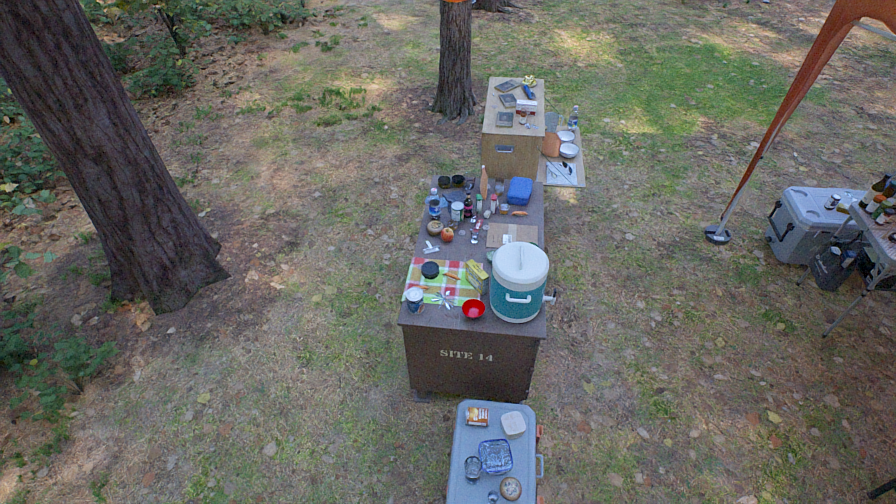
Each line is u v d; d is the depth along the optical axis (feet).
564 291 11.975
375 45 22.459
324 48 21.980
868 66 19.961
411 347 8.572
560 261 12.677
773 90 18.746
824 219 11.374
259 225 13.919
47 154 15.787
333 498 8.738
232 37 22.451
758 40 21.949
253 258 12.993
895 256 9.062
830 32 8.916
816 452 9.121
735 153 15.898
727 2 25.103
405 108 18.372
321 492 8.817
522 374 8.706
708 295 11.797
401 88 19.497
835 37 9.366
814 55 9.297
